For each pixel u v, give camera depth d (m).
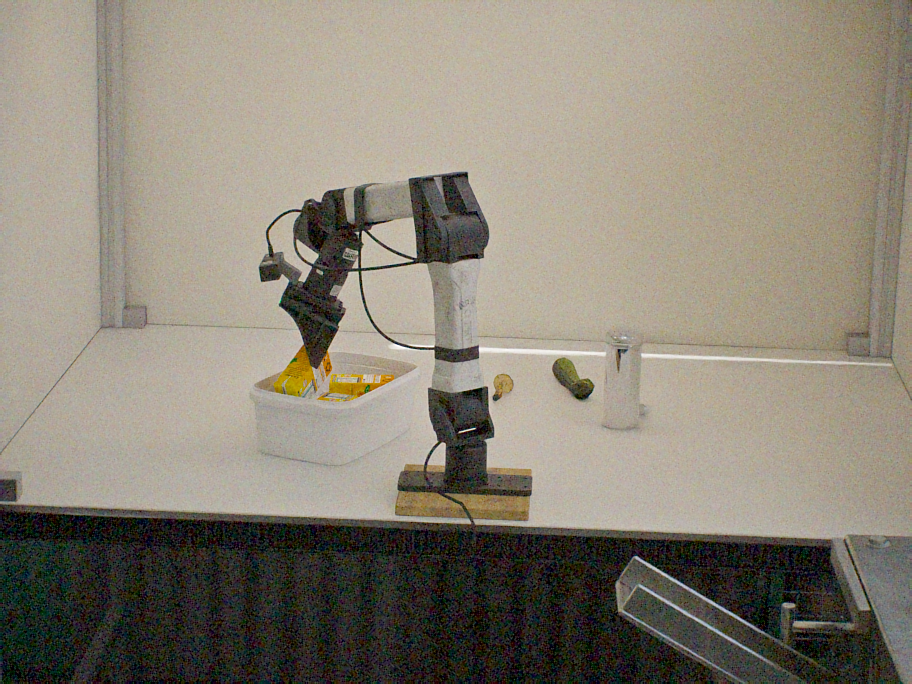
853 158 4.233
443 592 4.601
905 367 4.101
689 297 4.316
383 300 4.350
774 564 3.305
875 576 1.913
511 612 4.617
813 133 4.225
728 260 4.294
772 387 4.070
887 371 4.191
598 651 4.617
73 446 3.642
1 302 3.569
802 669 1.988
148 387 3.972
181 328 4.359
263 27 4.232
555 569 4.586
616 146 4.251
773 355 4.278
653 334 4.337
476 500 3.387
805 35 4.181
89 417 3.794
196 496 3.424
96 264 4.287
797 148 4.234
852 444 3.756
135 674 4.675
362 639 4.638
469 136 4.262
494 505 3.367
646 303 4.323
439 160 4.276
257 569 4.596
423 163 4.279
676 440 3.753
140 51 4.256
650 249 4.297
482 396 3.419
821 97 4.208
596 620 4.604
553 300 4.332
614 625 4.613
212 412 3.839
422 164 4.280
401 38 4.223
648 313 4.328
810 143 4.230
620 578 1.973
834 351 4.317
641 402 3.959
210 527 3.338
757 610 5.138
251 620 4.632
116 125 4.253
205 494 3.434
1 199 3.544
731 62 4.201
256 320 4.373
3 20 3.514
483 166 4.275
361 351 4.233
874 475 3.602
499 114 4.249
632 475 3.572
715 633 1.912
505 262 4.318
